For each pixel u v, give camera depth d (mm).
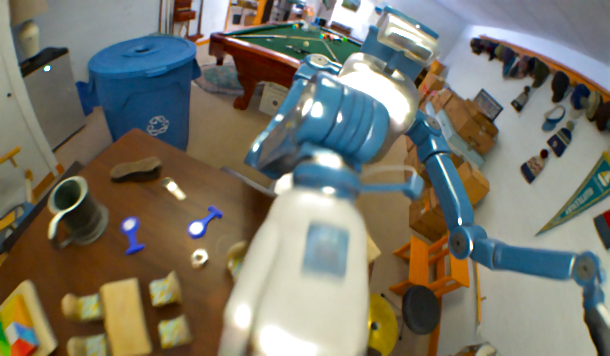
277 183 1436
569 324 405
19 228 446
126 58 903
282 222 179
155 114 1147
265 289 158
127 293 323
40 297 288
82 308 293
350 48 2551
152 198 499
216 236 495
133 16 1723
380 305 954
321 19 3681
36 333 235
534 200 933
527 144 1083
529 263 339
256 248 175
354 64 680
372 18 3437
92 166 493
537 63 827
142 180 517
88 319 297
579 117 531
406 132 808
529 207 967
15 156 820
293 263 161
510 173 1239
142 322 308
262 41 1715
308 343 136
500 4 909
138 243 433
